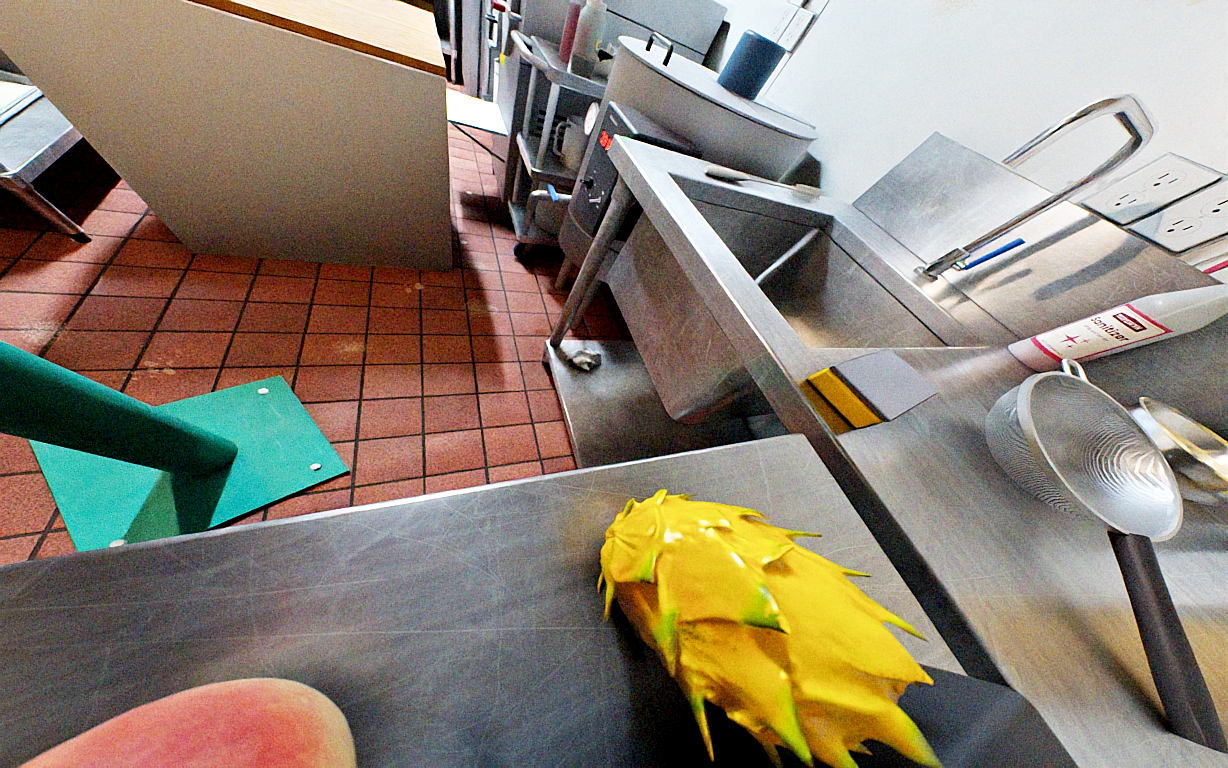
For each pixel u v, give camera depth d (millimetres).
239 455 813
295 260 1215
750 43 735
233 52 714
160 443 619
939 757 104
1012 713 116
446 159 1009
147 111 769
